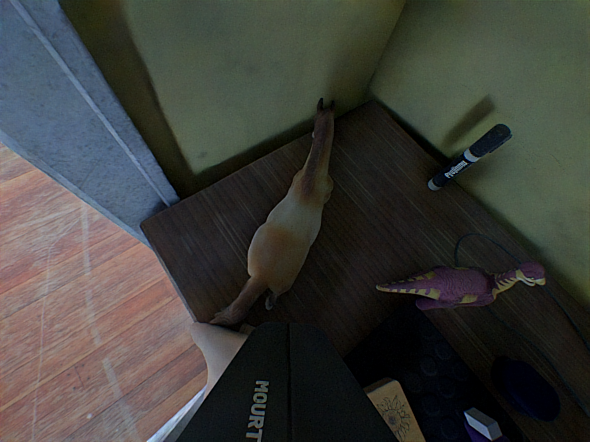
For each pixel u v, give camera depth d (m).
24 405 0.824
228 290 0.319
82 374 0.870
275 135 0.437
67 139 0.214
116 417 0.837
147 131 0.277
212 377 0.300
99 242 1.037
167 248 0.330
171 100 0.265
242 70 0.289
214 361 0.243
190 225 0.345
